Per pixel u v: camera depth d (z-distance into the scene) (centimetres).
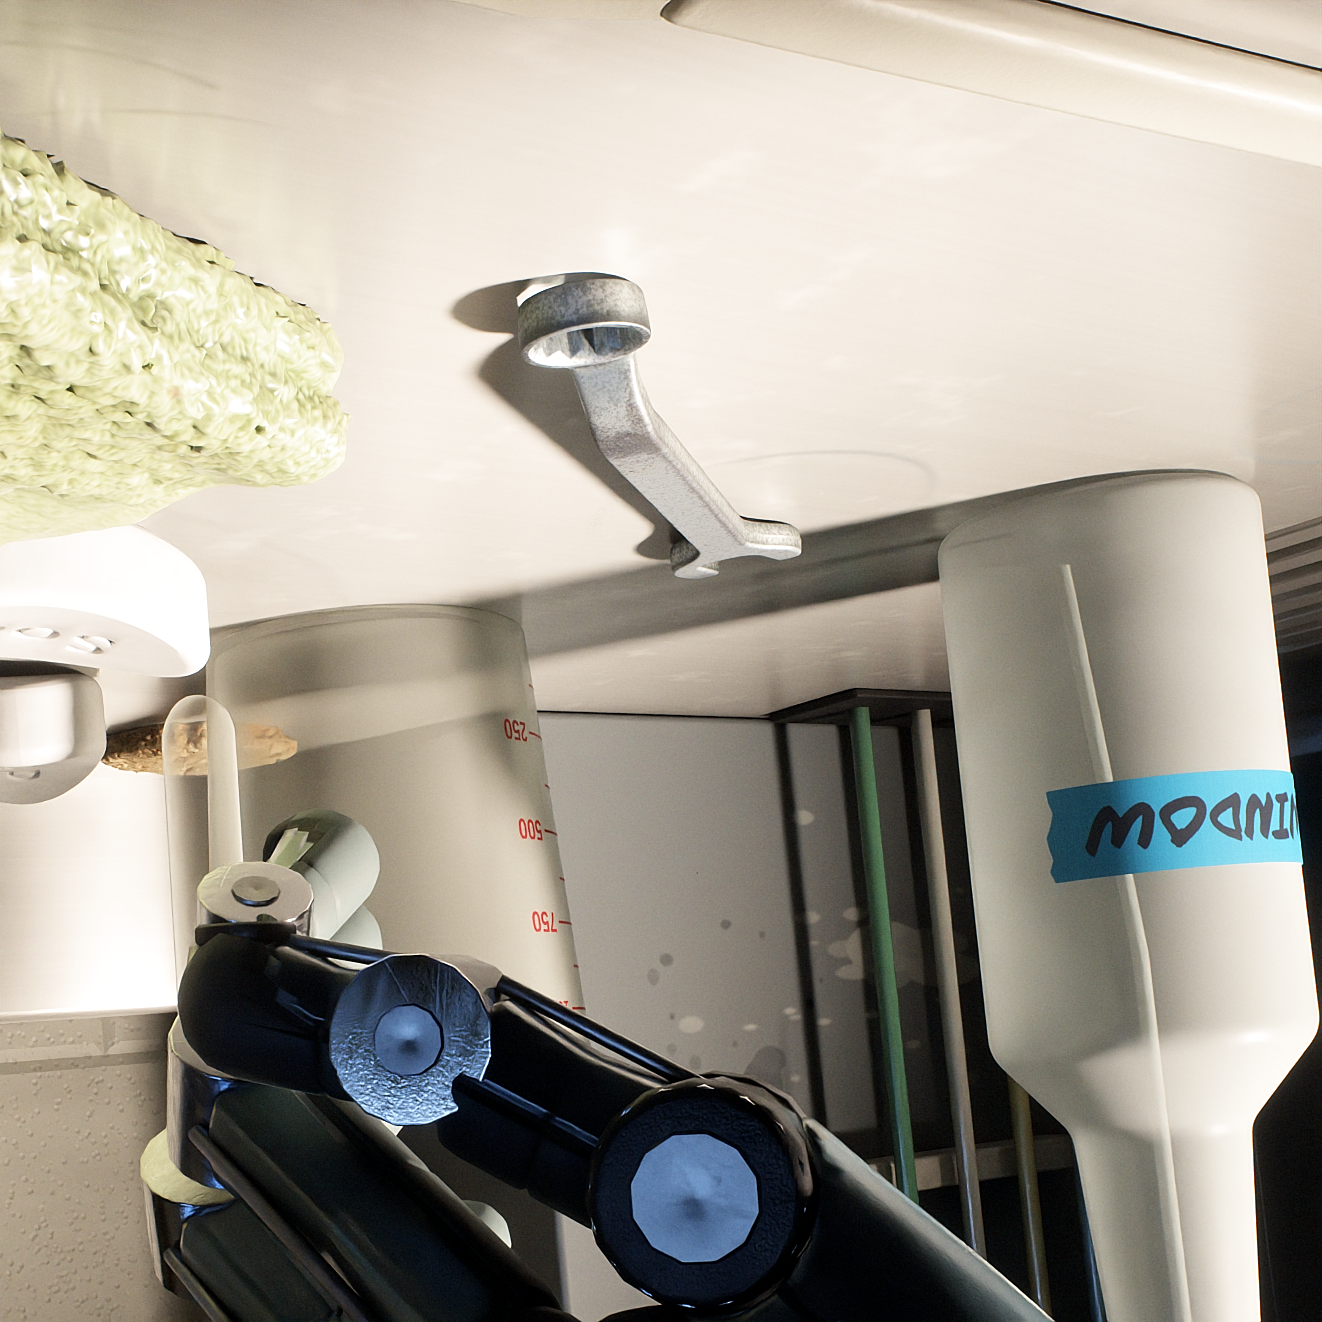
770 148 30.2
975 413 44.1
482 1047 20.3
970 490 50.4
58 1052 82.2
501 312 35.6
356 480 44.7
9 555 43.0
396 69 26.8
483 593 56.3
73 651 47.3
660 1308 19.9
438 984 20.4
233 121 27.8
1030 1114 82.9
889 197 32.4
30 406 30.9
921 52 26.3
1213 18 27.7
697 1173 19.4
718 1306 19.5
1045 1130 88.9
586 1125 20.2
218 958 21.2
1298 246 36.3
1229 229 35.2
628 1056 20.8
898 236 34.0
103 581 44.1
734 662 69.9
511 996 21.1
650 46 26.9
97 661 48.0
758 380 40.5
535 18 25.9
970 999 87.1
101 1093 82.9
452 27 25.9
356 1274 21.1
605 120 28.8
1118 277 36.9
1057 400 43.8
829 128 29.8
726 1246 19.4
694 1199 19.5
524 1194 75.0
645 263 34.1
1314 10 27.9
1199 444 48.3
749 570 56.6
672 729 78.9
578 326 34.1
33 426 31.9
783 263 34.6
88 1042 82.9
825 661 71.3
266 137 28.4
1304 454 50.2
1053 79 27.4
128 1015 84.0
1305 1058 100.2
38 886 80.0
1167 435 47.3
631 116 28.8
